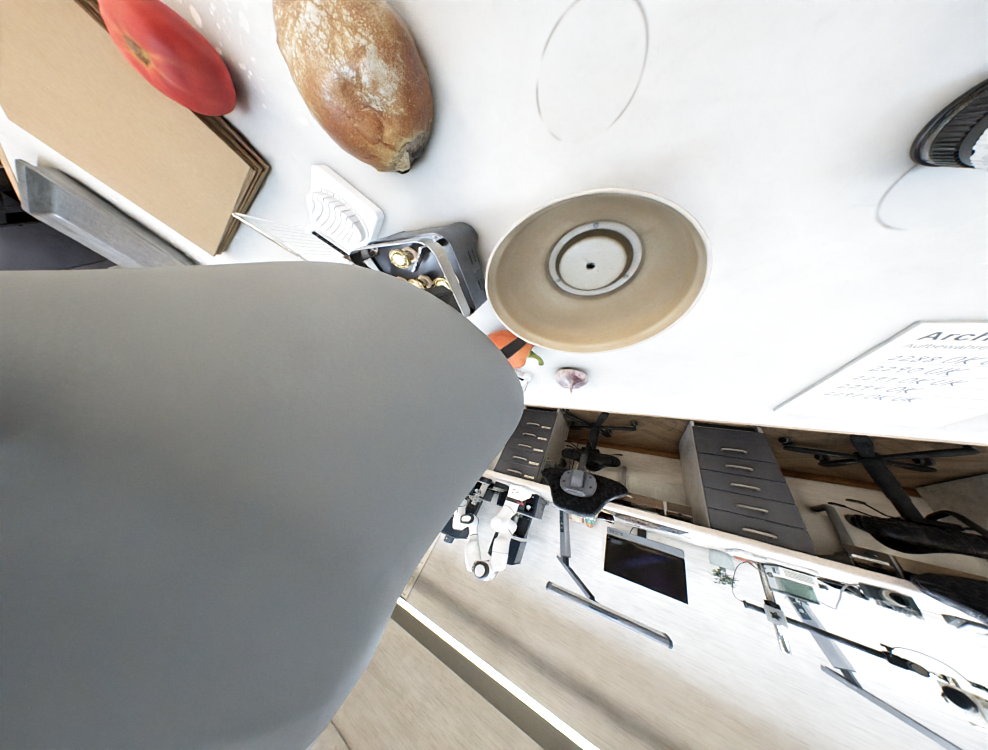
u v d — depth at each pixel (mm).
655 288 213
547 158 185
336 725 1655
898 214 158
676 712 1305
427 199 240
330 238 323
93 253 1980
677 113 149
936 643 1233
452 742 1453
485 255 275
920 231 161
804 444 1606
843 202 160
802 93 131
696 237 135
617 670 1473
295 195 281
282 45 141
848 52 118
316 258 367
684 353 314
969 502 1384
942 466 1392
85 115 247
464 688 1607
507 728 1432
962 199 145
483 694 1174
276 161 252
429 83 165
